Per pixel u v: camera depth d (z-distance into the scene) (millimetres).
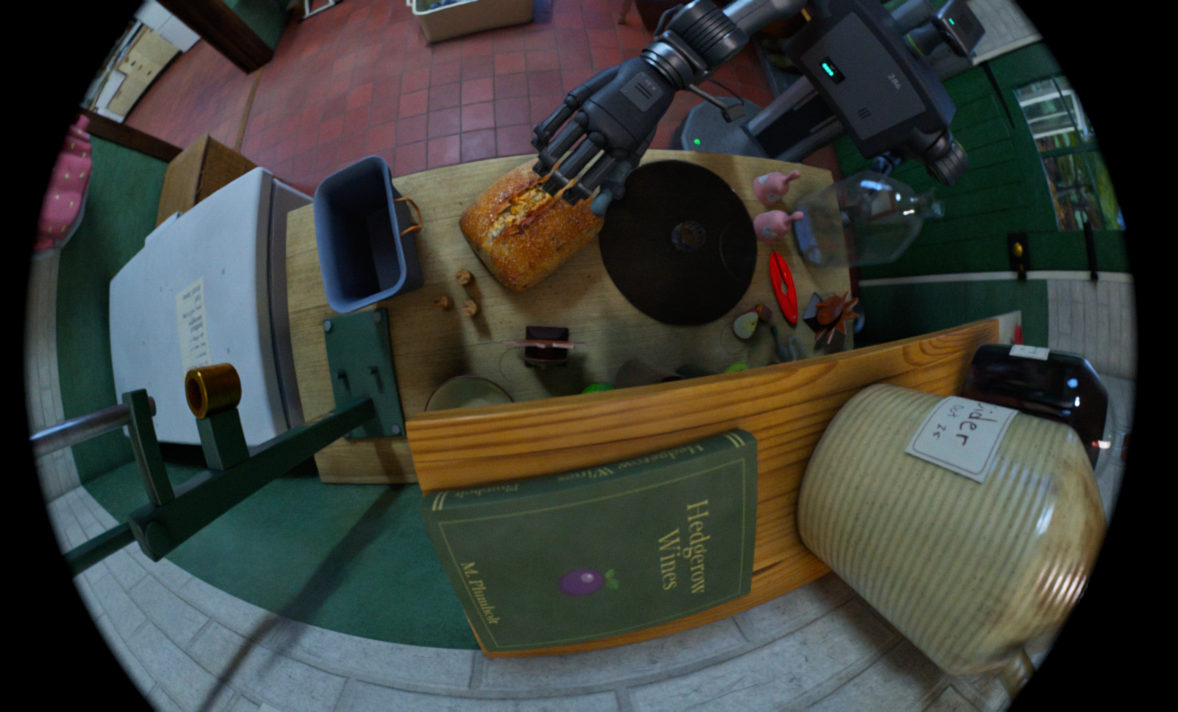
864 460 160
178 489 132
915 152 436
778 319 607
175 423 422
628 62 279
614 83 281
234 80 964
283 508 428
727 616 224
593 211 349
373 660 181
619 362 583
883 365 218
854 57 391
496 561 175
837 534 162
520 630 182
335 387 525
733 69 1309
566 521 177
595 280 567
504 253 469
